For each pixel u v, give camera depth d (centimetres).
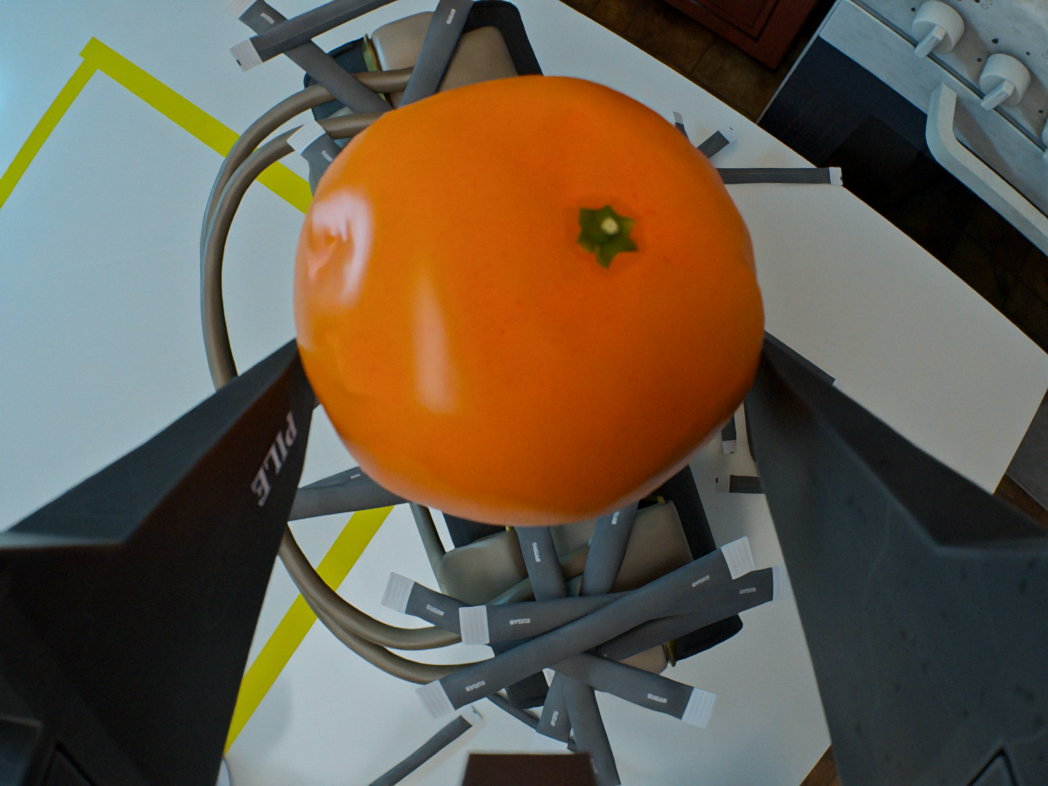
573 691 24.3
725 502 49.3
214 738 9.4
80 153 51.3
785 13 104.1
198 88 51.4
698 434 10.7
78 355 50.3
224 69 51.5
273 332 50.2
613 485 10.4
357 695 48.7
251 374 11.0
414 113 10.3
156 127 51.3
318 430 49.8
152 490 8.3
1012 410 49.4
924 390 49.5
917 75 57.4
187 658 8.7
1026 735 5.7
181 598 8.6
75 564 6.6
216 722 9.5
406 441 9.8
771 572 25.1
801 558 10.7
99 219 50.9
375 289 9.4
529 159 9.9
